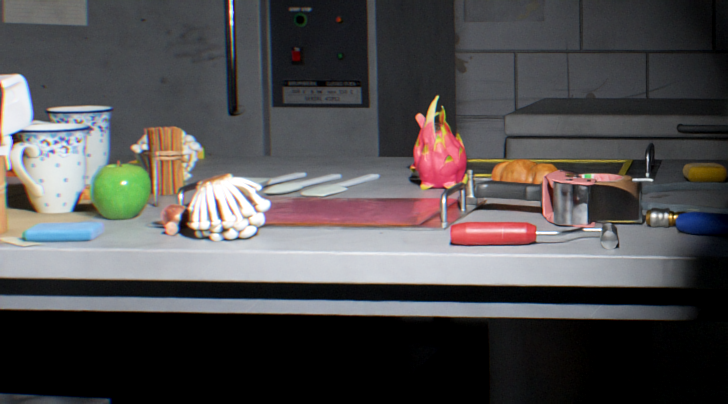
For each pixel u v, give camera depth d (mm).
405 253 2074
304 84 4305
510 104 5202
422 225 2267
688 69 5140
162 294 2139
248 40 4245
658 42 5139
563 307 2094
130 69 4281
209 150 4288
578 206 2271
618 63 5157
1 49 4306
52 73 4301
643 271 2049
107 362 4925
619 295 2086
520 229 2112
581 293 2090
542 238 2181
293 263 2087
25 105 2278
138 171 2347
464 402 4961
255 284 2126
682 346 4557
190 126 4285
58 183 2392
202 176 2852
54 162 2385
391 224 2277
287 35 4294
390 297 2113
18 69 4308
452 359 5244
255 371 4601
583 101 4966
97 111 2715
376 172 2905
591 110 4641
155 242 2154
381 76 4332
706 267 2042
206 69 4264
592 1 5142
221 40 4252
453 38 5149
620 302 2087
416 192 2640
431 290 2107
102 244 2139
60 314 5412
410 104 4632
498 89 5200
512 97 5199
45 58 4298
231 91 4203
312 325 5341
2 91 2210
